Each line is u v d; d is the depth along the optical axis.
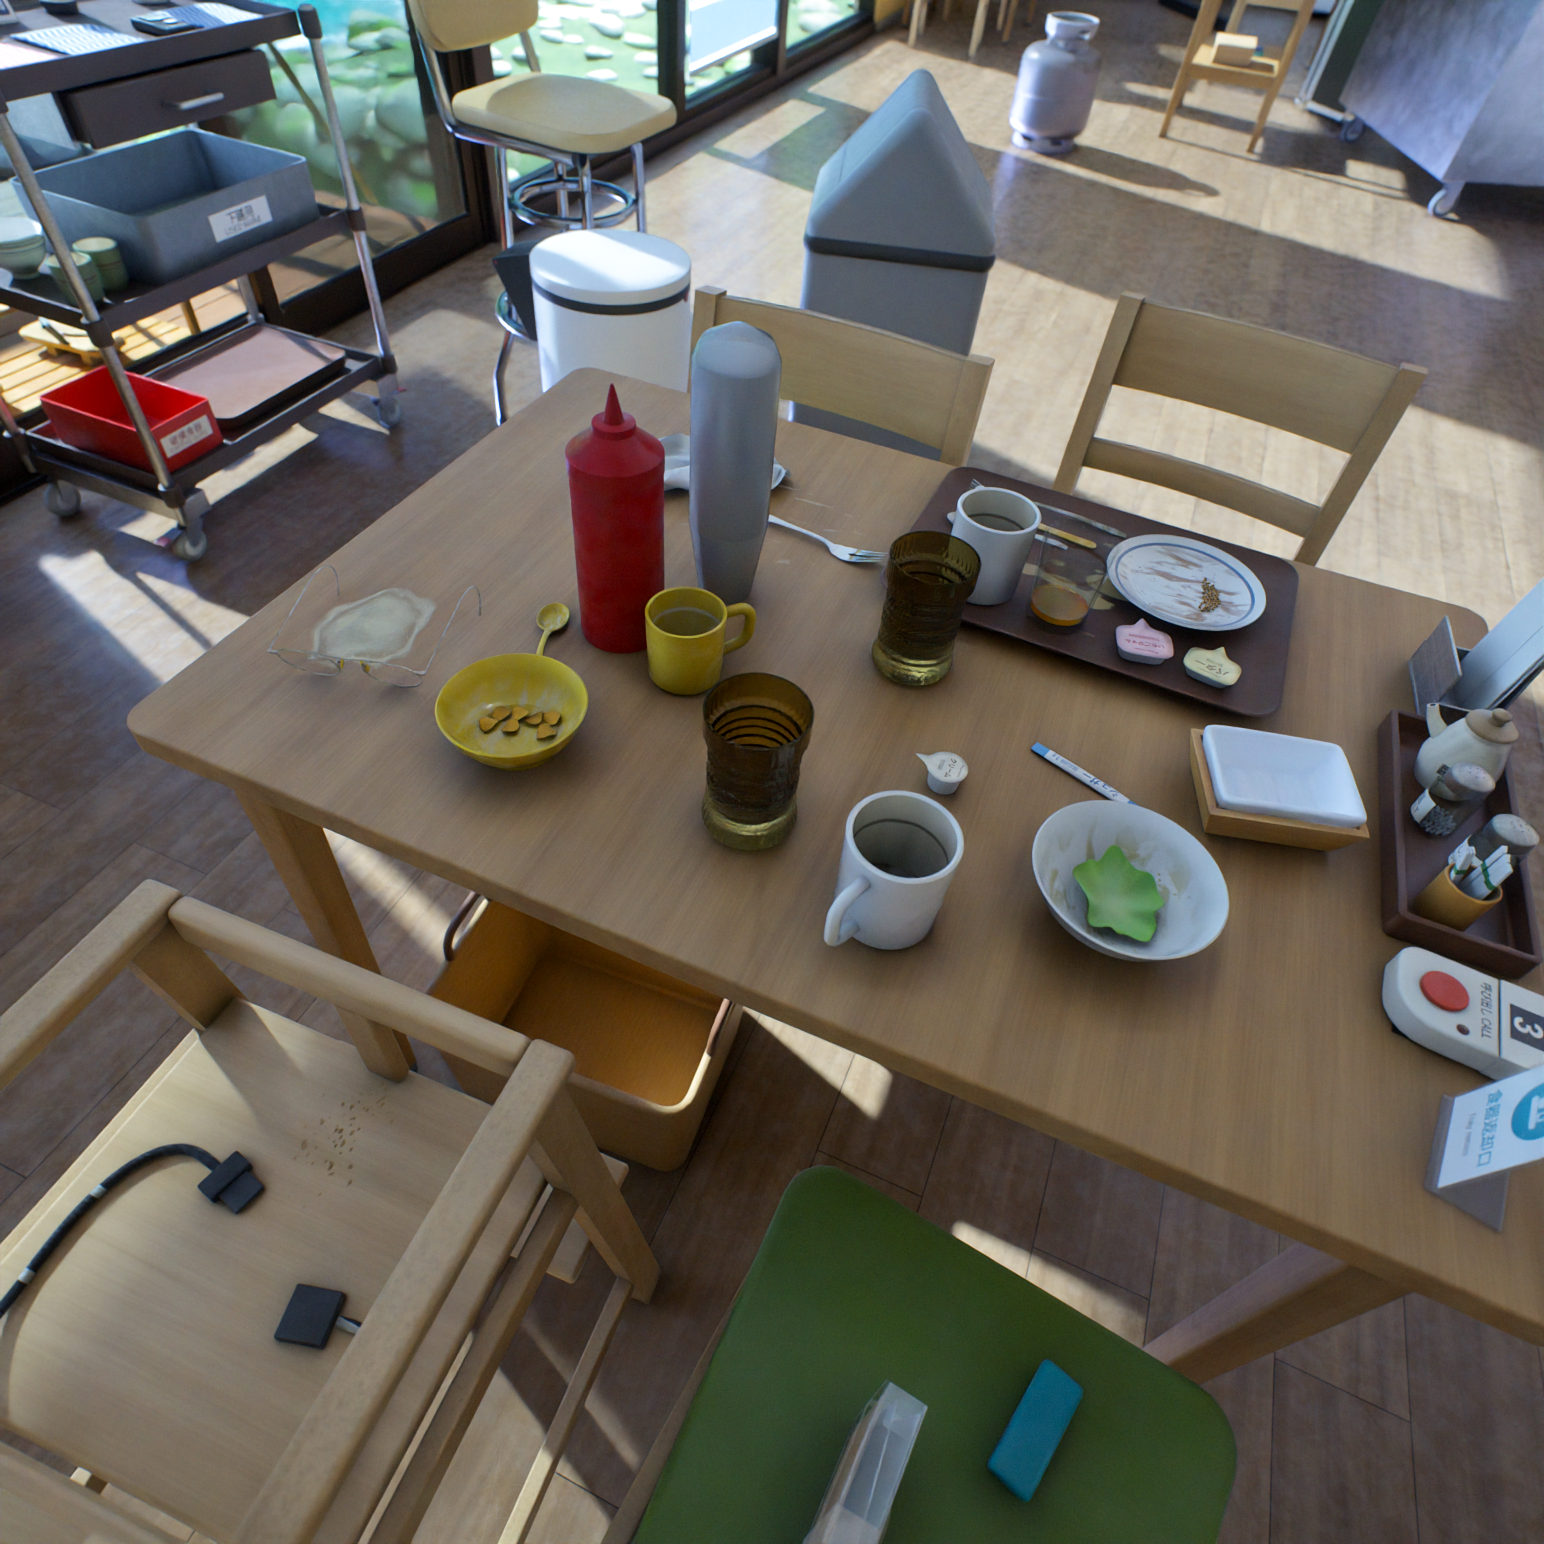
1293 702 0.908
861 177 1.805
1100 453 1.472
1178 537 1.038
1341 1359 1.191
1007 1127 1.355
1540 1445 1.151
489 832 0.741
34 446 2.038
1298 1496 1.097
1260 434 2.795
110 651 1.867
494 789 0.769
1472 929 0.737
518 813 0.755
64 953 1.434
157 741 0.780
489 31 2.013
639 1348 1.143
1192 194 4.256
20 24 1.706
